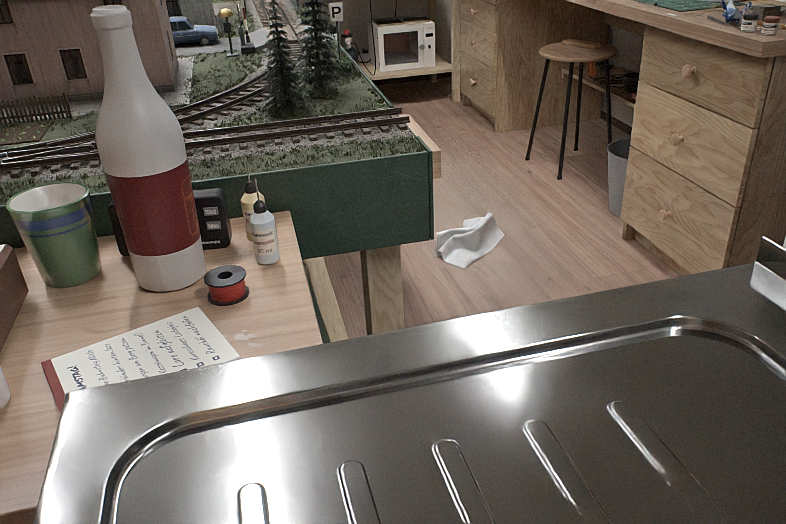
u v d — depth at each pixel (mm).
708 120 1885
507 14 3288
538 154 3255
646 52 2119
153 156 650
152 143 646
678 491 343
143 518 346
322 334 1374
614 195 2602
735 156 1803
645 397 406
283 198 891
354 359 440
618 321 462
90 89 1232
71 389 579
